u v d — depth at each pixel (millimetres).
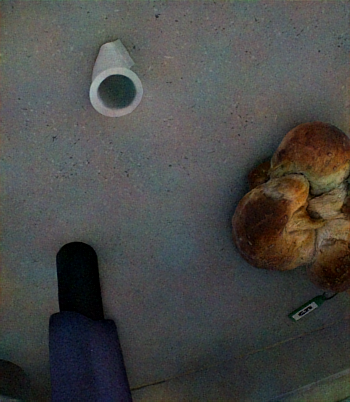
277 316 452
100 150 262
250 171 303
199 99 255
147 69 234
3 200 268
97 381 205
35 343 382
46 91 228
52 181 269
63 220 292
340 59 257
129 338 409
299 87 265
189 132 269
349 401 434
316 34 242
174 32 223
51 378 220
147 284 359
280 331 478
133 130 259
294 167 272
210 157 286
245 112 269
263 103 267
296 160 266
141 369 459
